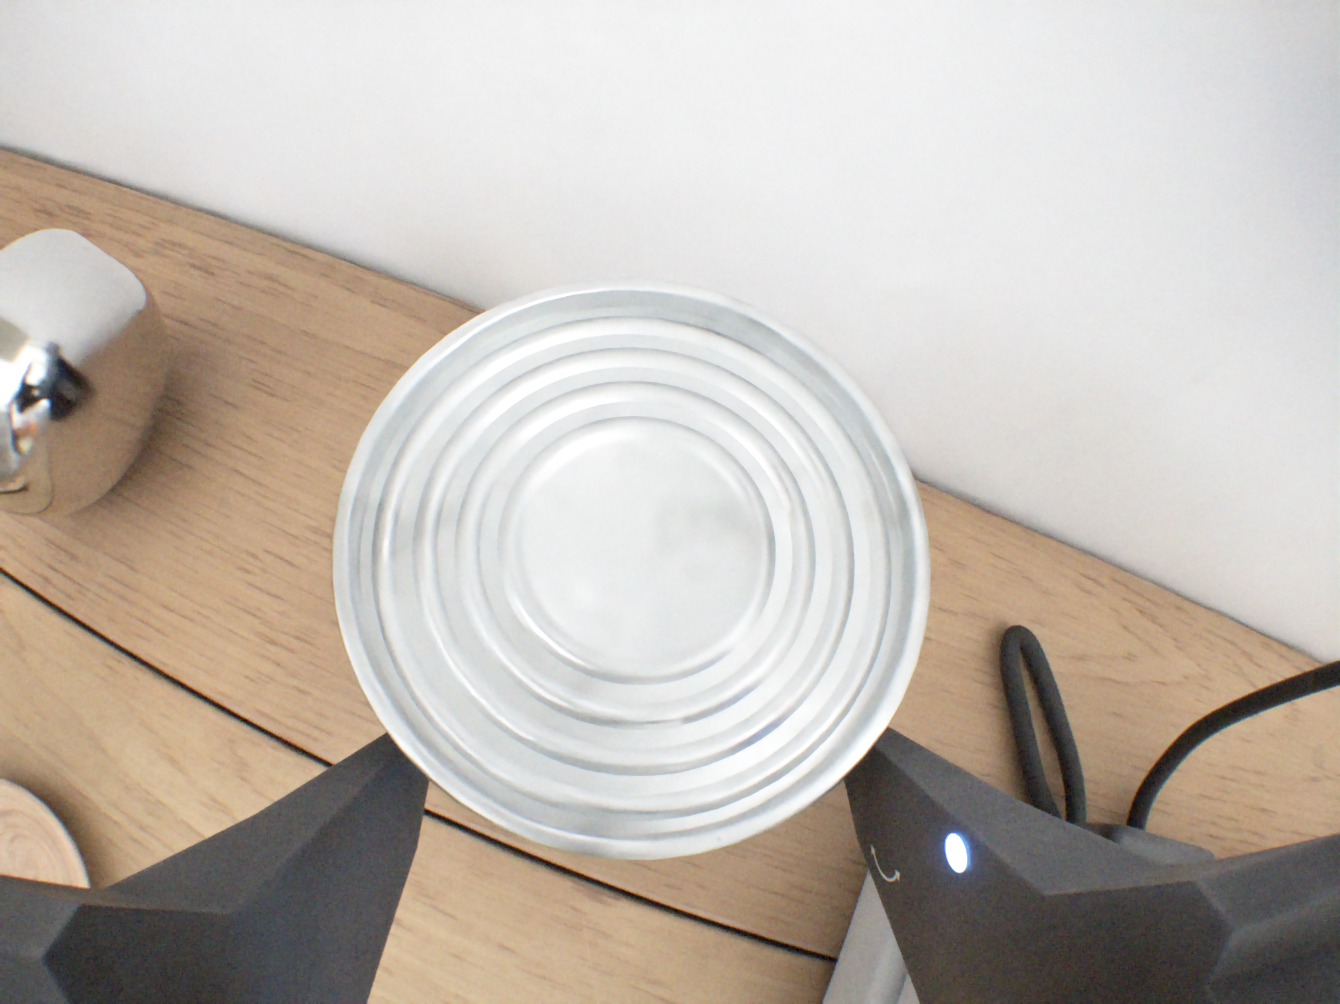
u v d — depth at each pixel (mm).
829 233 176
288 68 181
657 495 111
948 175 147
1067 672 230
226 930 61
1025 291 166
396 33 161
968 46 119
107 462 181
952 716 220
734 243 192
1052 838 76
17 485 156
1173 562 241
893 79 132
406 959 179
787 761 99
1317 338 135
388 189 220
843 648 106
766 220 180
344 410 233
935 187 151
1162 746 224
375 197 226
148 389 190
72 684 191
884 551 111
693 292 119
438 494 106
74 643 195
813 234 178
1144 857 69
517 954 183
